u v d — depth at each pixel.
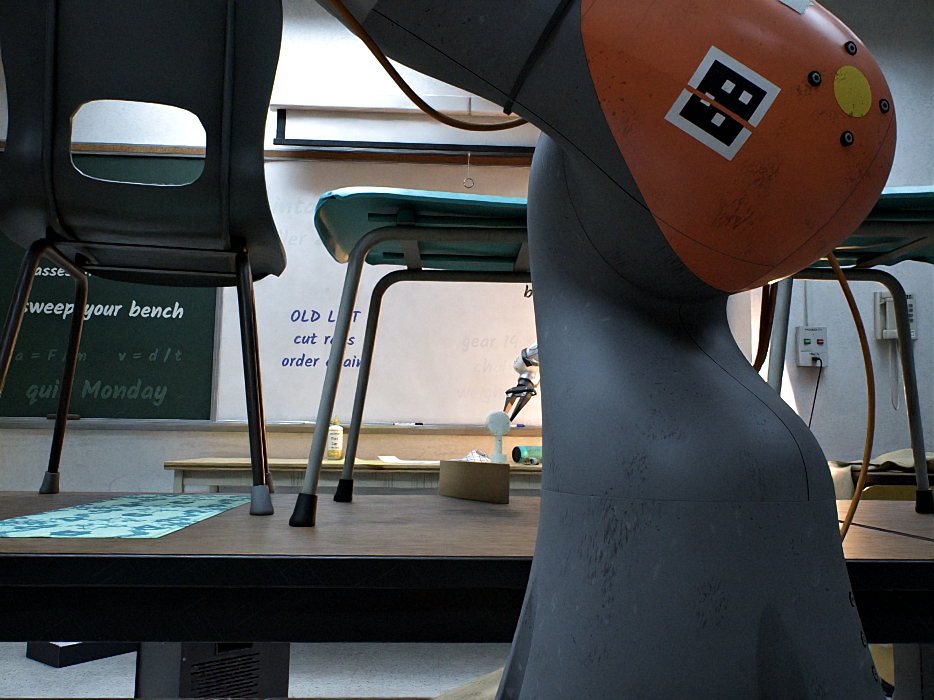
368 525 0.956
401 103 3.590
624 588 0.412
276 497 1.355
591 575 0.426
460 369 3.613
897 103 3.555
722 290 0.475
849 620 0.422
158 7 1.070
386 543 0.799
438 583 0.719
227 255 1.218
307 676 2.829
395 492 3.553
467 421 3.590
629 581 0.412
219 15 1.096
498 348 3.632
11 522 0.924
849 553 0.776
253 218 1.145
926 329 3.450
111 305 3.563
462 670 2.929
